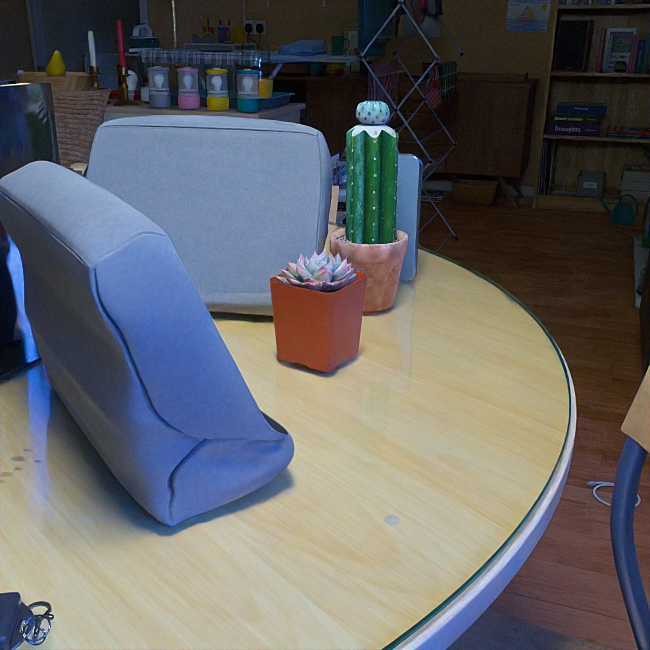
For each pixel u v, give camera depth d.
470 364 0.736
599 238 4.157
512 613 1.500
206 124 0.848
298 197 0.826
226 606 0.428
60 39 6.320
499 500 0.525
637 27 4.601
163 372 0.442
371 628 0.413
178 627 0.413
